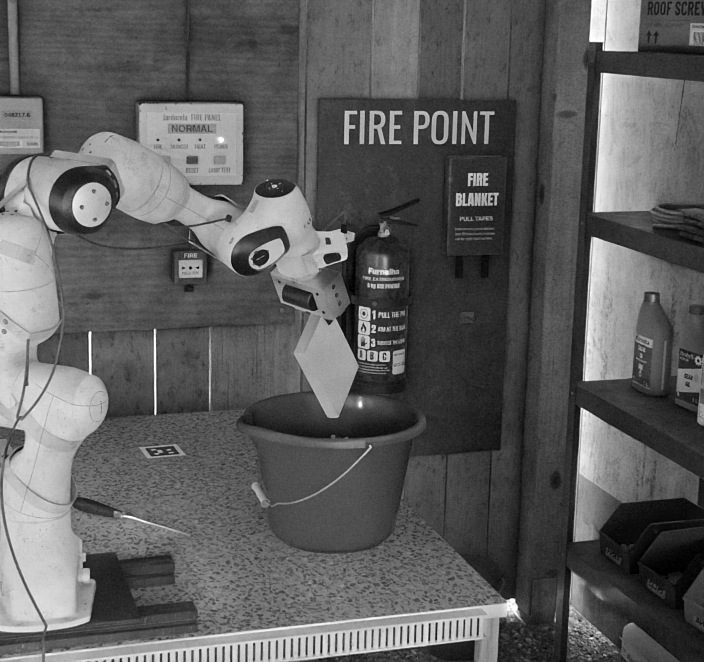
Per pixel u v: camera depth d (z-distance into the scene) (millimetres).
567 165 4076
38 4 3617
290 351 4047
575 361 3394
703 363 3049
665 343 3276
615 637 4238
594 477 4325
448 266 4122
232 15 3772
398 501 2657
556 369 4208
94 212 2098
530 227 4193
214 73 3790
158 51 3733
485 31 4018
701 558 3128
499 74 4059
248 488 2972
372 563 2576
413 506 4275
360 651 2315
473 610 2388
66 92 3684
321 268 2555
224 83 3804
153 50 3729
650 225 3136
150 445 3255
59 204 2080
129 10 3688
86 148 2193
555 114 4030
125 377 3918
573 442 3469
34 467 2194
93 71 3694
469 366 4212
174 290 3885
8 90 3640
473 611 2384
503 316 4210
